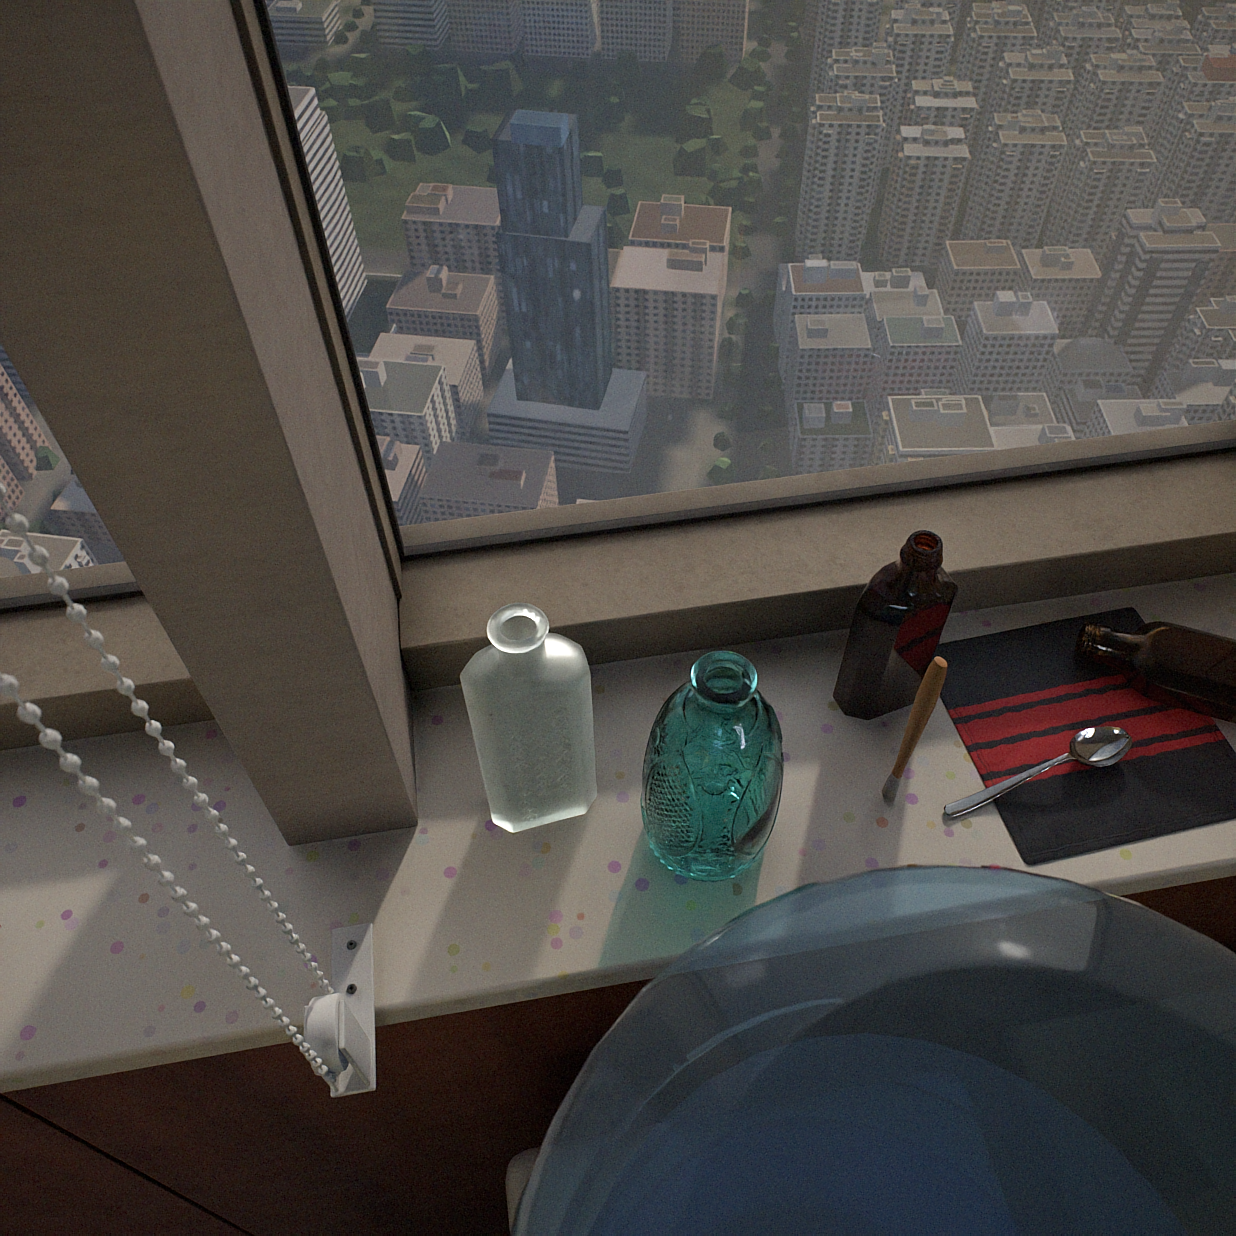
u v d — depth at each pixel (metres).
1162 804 0.662
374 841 0.651
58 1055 0.571
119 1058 0.573
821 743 0.694
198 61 0.347
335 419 0.543
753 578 0.720
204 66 0.354
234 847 0.401
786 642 0.747
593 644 0.715
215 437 0.398
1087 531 0.746
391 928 0.615
